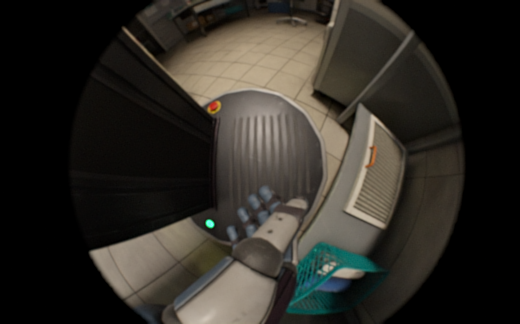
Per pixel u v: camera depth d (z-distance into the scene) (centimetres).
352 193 26.7
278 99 30.3
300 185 26.9
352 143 29.5
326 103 54.5
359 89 31.4
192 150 20.7
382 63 13.0
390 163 25.7
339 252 21.1
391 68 9.5
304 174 27.2
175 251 21.5
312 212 25.9
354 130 30.2
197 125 22.0
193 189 20.6
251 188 27.9
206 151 26.3
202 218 28.0
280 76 59.3
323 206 28.8
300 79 57.9
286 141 28.6
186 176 18.7
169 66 83.7
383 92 22.8
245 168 28.5
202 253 28.8
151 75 7.0
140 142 8.4
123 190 5.6
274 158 28.2
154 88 8.6
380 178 26.4
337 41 17.6
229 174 28.8
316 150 27.7
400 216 21.2
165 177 13.3
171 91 12.4
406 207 19.8
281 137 28.7
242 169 28.7
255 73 61.3
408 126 21.9
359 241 24.8
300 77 58.1
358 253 23.9
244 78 61.4
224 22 99.8
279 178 27.7
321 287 17.8
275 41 66.9
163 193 12.5
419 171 17.4
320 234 27.1
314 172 27.1
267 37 69.4
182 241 27.8
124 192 5.8
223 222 27.4
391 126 31.9
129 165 6.8
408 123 20.9
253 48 66.9
